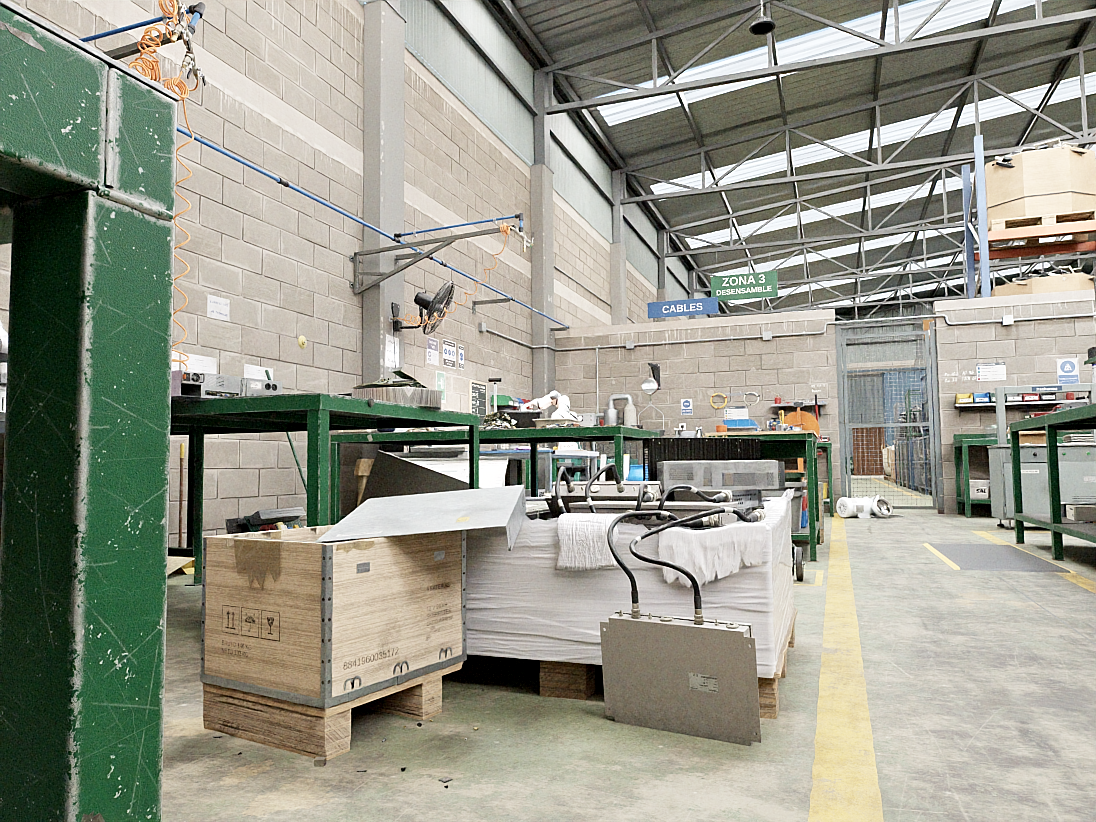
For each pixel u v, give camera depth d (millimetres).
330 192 6510
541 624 2064
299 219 6116
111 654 353
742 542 1890
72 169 343
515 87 10239
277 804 1427
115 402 360
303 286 6137
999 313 9163
